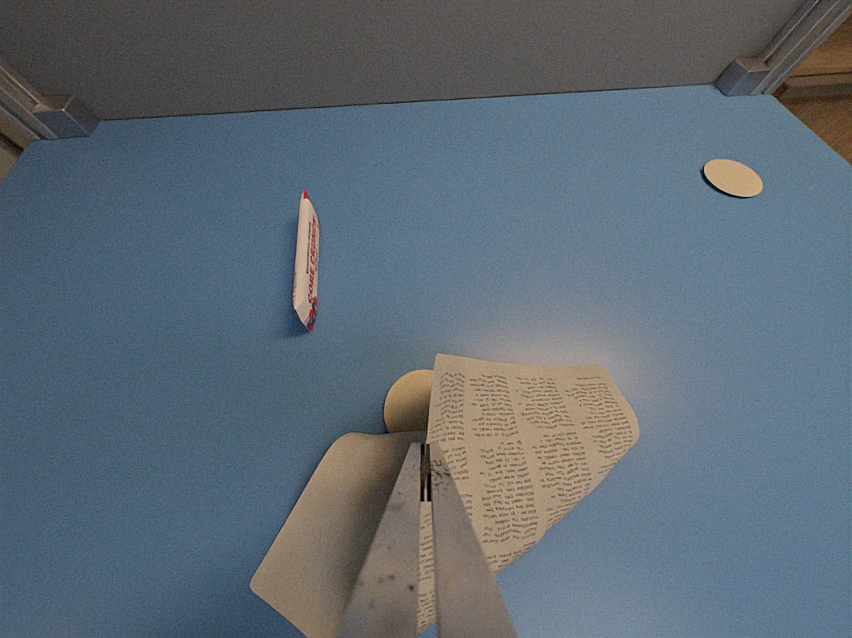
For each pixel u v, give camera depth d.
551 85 0.459
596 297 0.304
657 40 0.422
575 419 0.226
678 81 0.477
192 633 0.190
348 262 0.320
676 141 0.419
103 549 0.209
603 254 0.329
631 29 0.406
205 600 0.197
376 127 0.426
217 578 0.202
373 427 0.246
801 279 0.317
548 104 0.456
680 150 0.411
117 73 0.380
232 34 0.360
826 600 0.201
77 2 0.321
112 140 0.406
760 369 0.272
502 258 0.325
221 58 0.380
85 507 0.219
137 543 0.210
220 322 0.287
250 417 0.249
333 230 0.340
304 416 0.250
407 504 0.105
